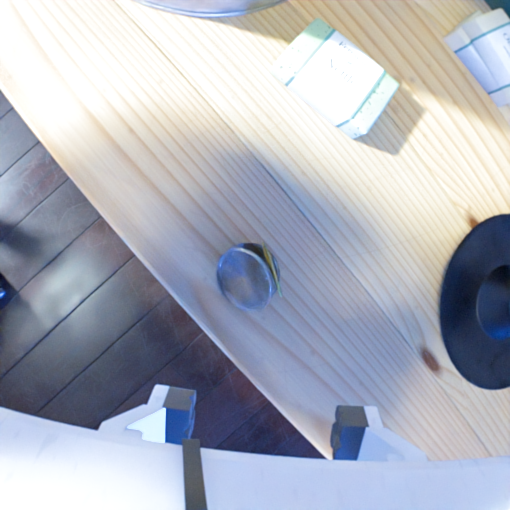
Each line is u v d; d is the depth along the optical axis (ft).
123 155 1.186
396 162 1.343
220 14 1.220
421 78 1.368
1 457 0.370
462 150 1.394
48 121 1.145
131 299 4.128
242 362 1.245
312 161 1.289
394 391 1.337
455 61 1.400
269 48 1.268
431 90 1.375
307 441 4.451
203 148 1.229
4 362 3.875
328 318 1.295
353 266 1.311
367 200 1.322
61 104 1.152
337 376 1.300
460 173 1.391
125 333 4.116
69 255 4.018
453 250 1.381
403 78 1.354
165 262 1.207
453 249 1.381
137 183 1.193
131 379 4.118
